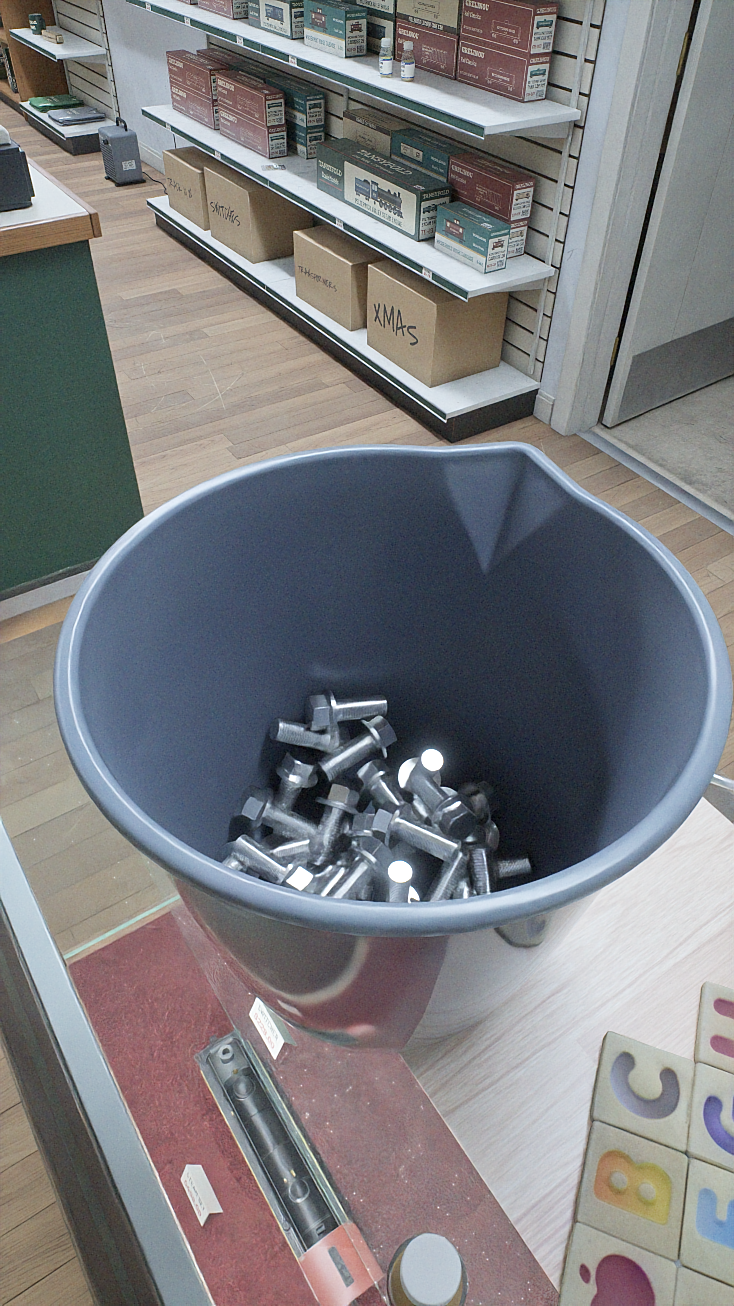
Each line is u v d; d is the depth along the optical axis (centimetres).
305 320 323.5
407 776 62.5
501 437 284.0
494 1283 97.3
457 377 285.8
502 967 38.4
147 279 370.6
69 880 165.7
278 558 52.3
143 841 31.2
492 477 51.2
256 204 339.1
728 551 243.1
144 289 363.0
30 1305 118.7
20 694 199.4
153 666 47.0
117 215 426.5
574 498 47.5
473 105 230.1
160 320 342.0
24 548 205.0
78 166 482.0
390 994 38.3
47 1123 50.5
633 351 270.1
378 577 55.4
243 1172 104.8
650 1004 55.0
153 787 46.7
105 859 169.2
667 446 282.3
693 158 233.6
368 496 51.6
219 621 51.7
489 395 279.5
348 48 267.9
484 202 259.8
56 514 204.2
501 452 50.6
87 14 477.1
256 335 333.9
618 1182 47.0
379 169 275.9
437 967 35.7
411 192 264.4
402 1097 111.3
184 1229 100.4
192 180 370.2
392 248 267.2
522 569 51.8
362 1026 43.4
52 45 477.8
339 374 312.6
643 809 40.6
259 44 285.1
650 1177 47.4
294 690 59.1
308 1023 46.0
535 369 284.8
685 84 218.4
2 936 58.7
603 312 257.9
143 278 371.3
